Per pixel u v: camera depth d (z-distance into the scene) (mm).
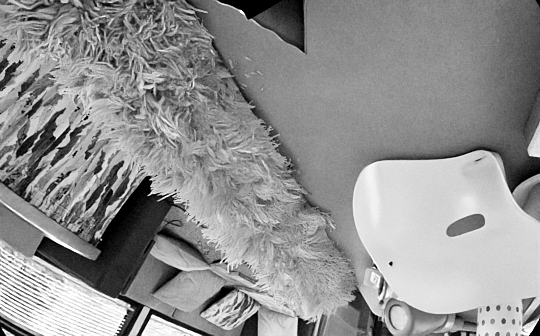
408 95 196
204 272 1777
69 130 867
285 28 125
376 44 176
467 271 220
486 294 208
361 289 577
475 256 219
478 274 215
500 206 193
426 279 230
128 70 202
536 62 141
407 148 235
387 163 240
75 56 188
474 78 167
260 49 210
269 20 124
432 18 150
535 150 159
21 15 157
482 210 201
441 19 148
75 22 175
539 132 150
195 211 323
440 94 185
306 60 204
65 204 837
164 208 1083
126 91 213
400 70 183
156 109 220
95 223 912
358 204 244
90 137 931
